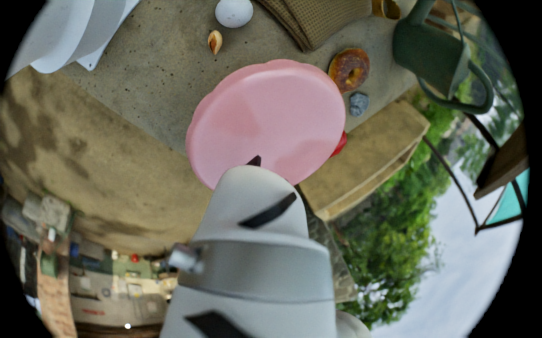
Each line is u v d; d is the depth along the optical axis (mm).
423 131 1099
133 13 73
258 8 125
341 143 283
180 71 162
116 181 1138
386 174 1907
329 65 216
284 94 114
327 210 2229
